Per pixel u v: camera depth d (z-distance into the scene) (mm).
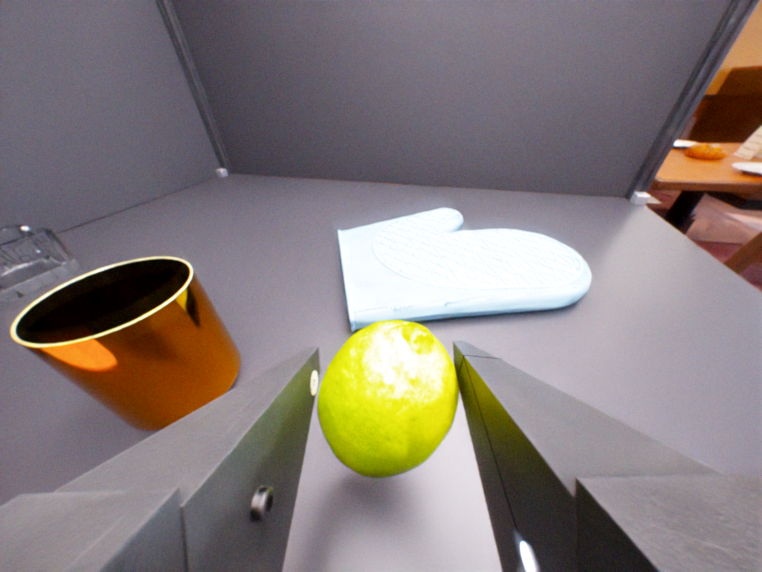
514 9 411
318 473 160
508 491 61
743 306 265
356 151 606
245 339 247
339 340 243
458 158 553
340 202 534
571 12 396
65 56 428
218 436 56
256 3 500
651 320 253
